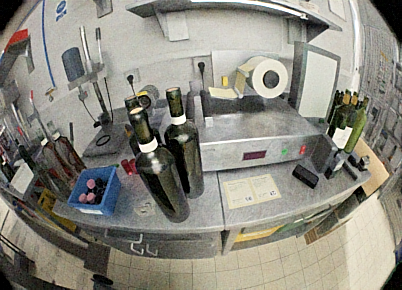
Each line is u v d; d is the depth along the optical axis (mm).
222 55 522
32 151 651
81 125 904
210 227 339
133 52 634
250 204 372
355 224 733
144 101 643
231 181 441
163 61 691
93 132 959
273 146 404
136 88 782
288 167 452
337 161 323
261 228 434
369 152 542
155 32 574
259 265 821
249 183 426
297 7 278
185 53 653
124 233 439
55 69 561
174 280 802
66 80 646
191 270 865
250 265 837
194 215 369
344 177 359
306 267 677
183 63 708
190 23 555
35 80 538
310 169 426
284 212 334
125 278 780
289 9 310
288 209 337
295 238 912
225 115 500
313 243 816
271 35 577
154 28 558
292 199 358
